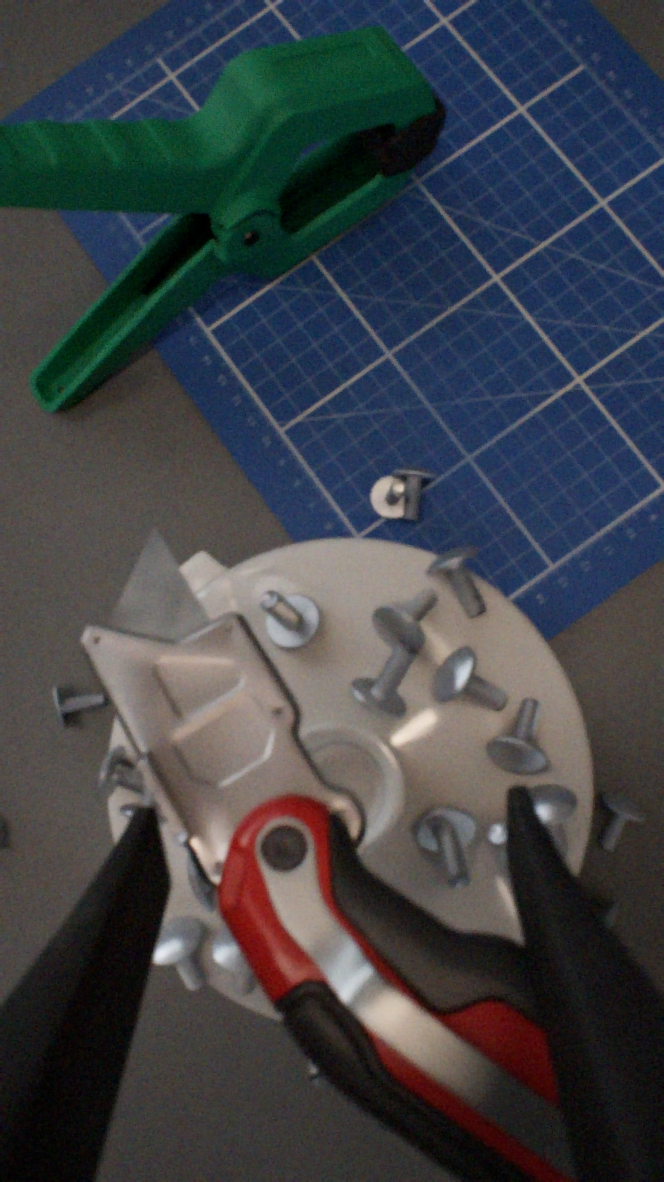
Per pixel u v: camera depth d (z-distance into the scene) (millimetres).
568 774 231
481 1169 118
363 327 320
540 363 312
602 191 318
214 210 266
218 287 327
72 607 320
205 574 273
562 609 301
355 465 314
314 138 259
